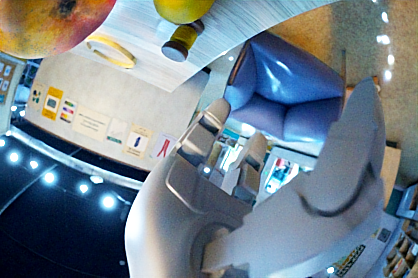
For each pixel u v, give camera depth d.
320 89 0.627
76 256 1.395
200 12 0.076
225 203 0.075
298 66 0.598
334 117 0.598
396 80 0.348
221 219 0.060
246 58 0.598
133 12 0.121
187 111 1.930
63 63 1.043
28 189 1.644
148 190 0.057
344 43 0.517
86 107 1.350
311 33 0.634
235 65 0.598
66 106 1.210
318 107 0.707
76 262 1.272
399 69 0.265
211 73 2.072
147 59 0.284
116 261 1.930
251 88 0.781
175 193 0.058
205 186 0.075
